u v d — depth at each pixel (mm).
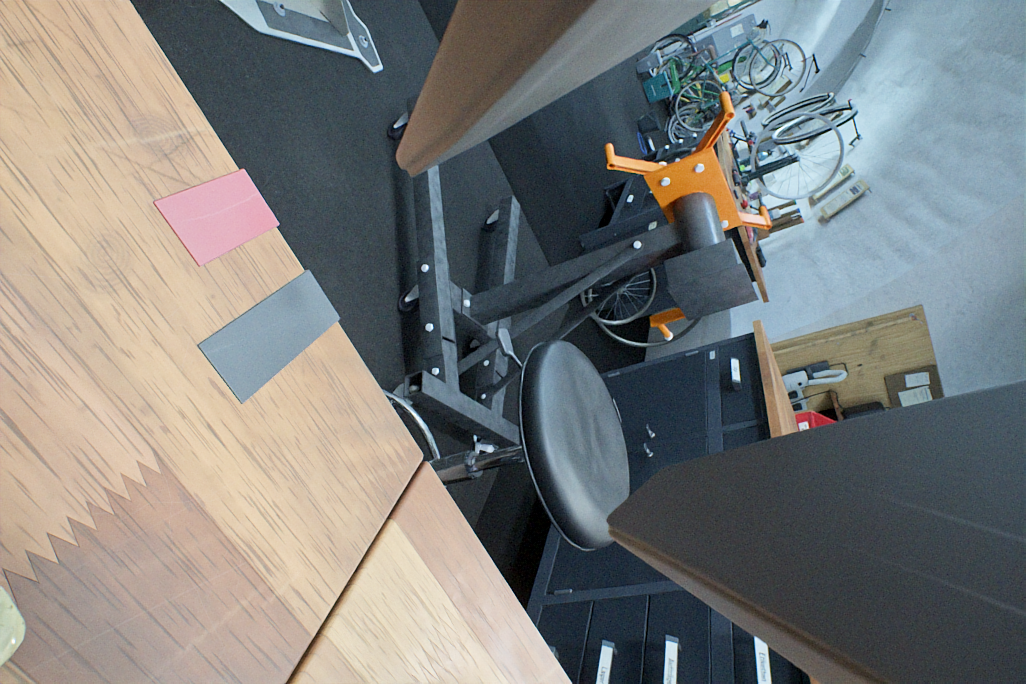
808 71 7996
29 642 105
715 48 9334
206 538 138
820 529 59
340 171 1614
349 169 1652
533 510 2023
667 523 70
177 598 129
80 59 145
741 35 11897
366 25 1961
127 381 133
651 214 3206
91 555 117
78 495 118
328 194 1542
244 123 1352
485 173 2472
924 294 3118
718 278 1330
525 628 244
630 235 3156
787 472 68
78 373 124
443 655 197
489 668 216
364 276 1575
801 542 59
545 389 852
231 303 163
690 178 1444
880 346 3274
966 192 3144
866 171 4333
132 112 153
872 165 4334
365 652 169
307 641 154
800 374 3377
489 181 2485
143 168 151
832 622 50
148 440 133
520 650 236
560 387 876
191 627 130
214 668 132
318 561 164
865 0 6808
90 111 143
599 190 4138
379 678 171
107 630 116
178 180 159
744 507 66
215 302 159
